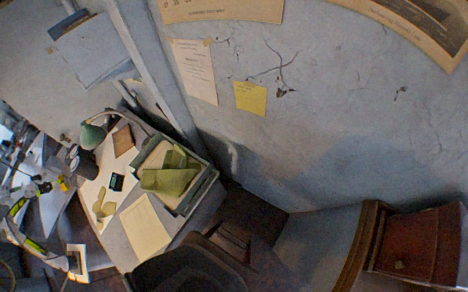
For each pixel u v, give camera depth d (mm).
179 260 234
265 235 1062
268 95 281
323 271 317
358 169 272
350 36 108
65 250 804
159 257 207
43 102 412
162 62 348
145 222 509
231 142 592
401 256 132
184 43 269
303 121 280
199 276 210
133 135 779
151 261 179
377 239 228
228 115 435
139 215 525
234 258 388
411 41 55
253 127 411
